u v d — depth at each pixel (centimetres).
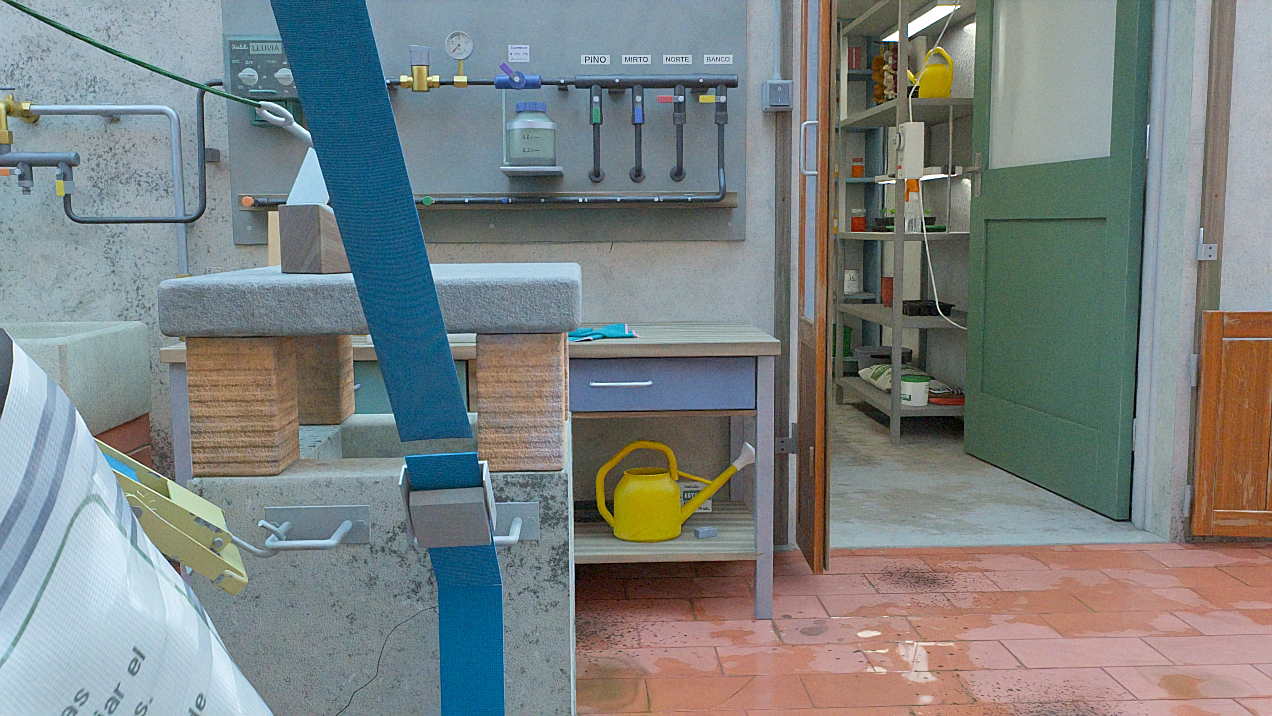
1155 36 293.7
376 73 54.1
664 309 277.4
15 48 263.8
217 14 264.6
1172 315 286.8
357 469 91.7
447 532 78.9
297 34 53.1
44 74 264.8
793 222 276.1
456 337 228.1
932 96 416.6
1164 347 291.0
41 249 269.6
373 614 90.7
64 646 37.1
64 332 262.0
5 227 268.7
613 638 225.5
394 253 63.0
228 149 268.5
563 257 274.9
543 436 89.7
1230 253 281.7
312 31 52.9
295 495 89.2
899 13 404.3
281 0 51.9
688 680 204.9
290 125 92.8
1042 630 228.6
